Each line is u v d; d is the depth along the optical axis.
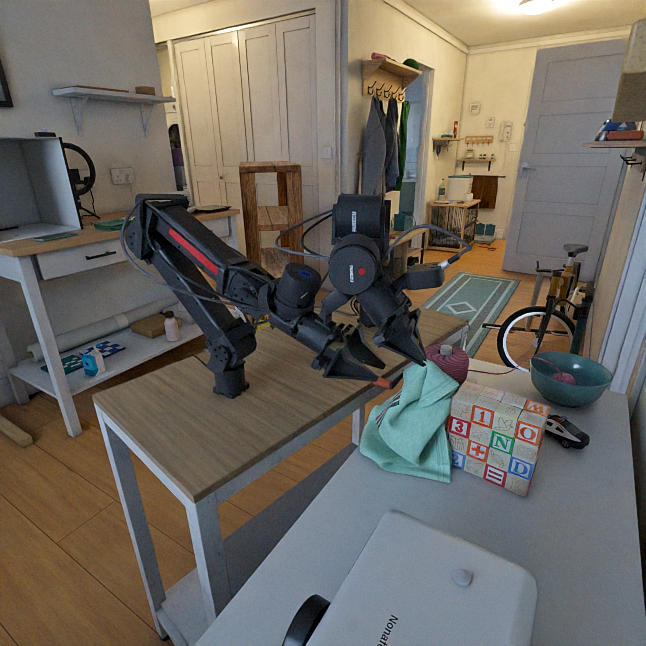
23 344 2.227
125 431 0.736
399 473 0.638
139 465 1.762
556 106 3.665
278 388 0.848
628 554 0.506
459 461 0.640
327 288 3.853
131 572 1.315
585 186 3.735
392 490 0.606
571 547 0.516
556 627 0.431
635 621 0.435
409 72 3.655
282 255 3.527
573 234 3.911
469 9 3.836
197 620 1.035
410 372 0.666
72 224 1.992
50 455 1.830
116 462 0.878
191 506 0.605
